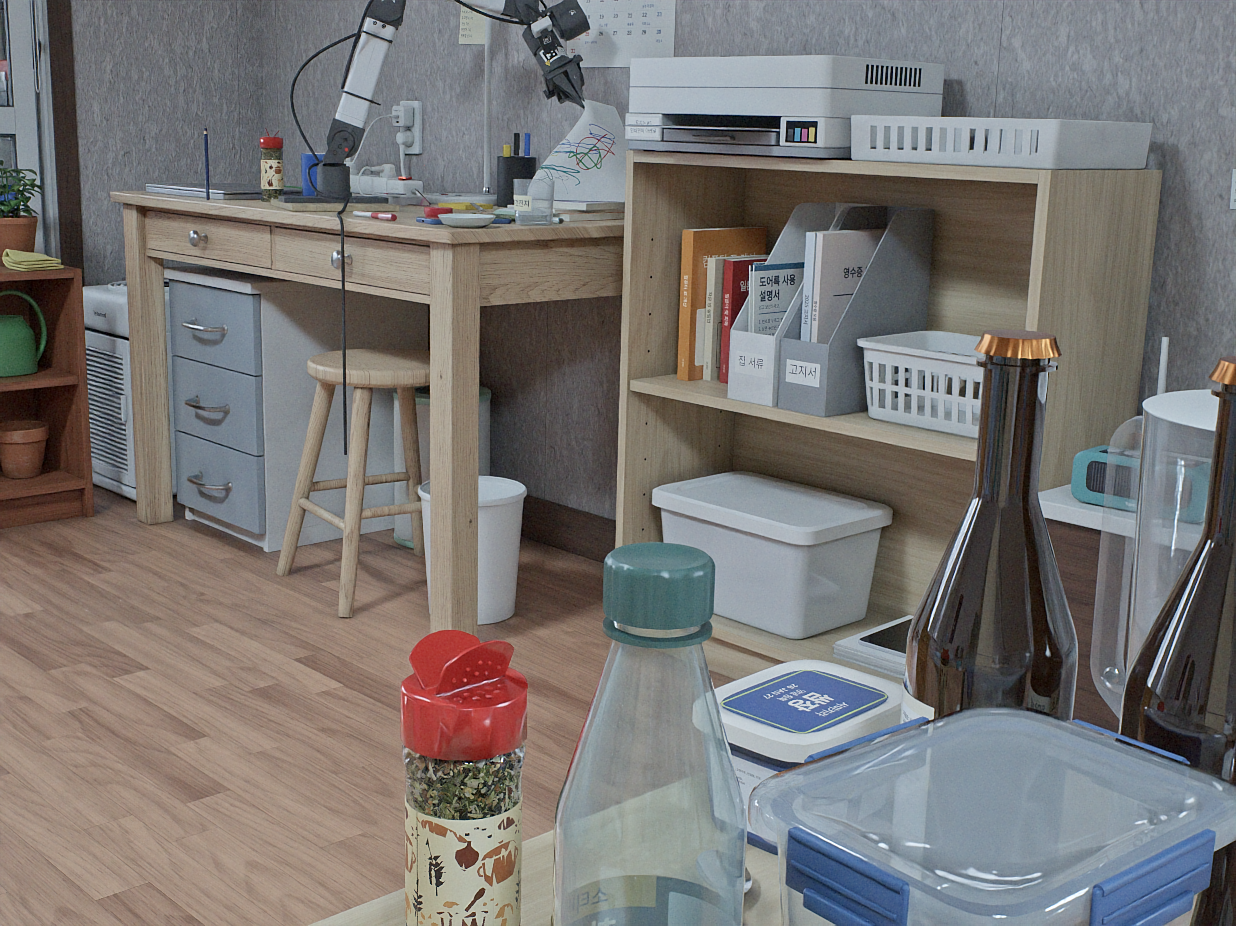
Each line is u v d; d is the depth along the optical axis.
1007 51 2.367
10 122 3.539
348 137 2.850
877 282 2.368
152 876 1.852
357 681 2.506
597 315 3.128
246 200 3.094
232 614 2.821
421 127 3.466
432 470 2.597
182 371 3.347
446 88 3.385
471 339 2.537
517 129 3.230
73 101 3.592
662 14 2.881
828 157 2.241
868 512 2.529
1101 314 2.145
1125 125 2.107
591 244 2.711
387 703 2.416
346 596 2.814
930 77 2.374
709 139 2.366
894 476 2.589
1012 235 2.362
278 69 3.866
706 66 2.369
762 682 0.749
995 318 2.404
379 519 3.409
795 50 2.666
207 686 2.466
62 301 3.394
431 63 3.411
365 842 1.953
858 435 2.284
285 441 3.204
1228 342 2.175
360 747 2.245
